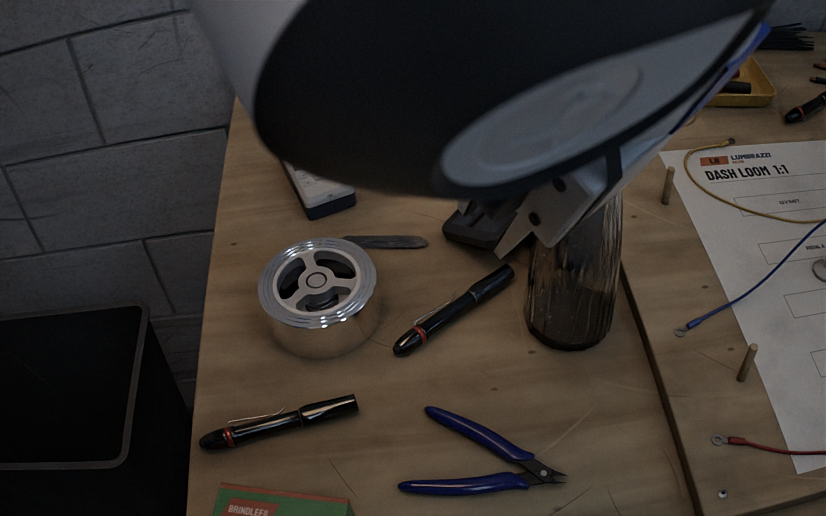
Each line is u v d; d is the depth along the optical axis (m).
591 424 0.596
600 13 0.100
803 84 0.917
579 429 0.594
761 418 0.562
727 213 0.726
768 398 0.574
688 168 0.777
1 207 1.133
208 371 0.657
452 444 0.593
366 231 0.766
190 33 0.964
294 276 0.698
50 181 1.110
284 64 0.106
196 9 0.124
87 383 1.216
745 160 0.782
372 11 0.097
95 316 1.105
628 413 0.600
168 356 1.452
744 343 0.615
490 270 0.719
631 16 0.103
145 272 1.279
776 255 0.682
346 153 0.121
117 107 1.032
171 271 1.284
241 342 0.678
